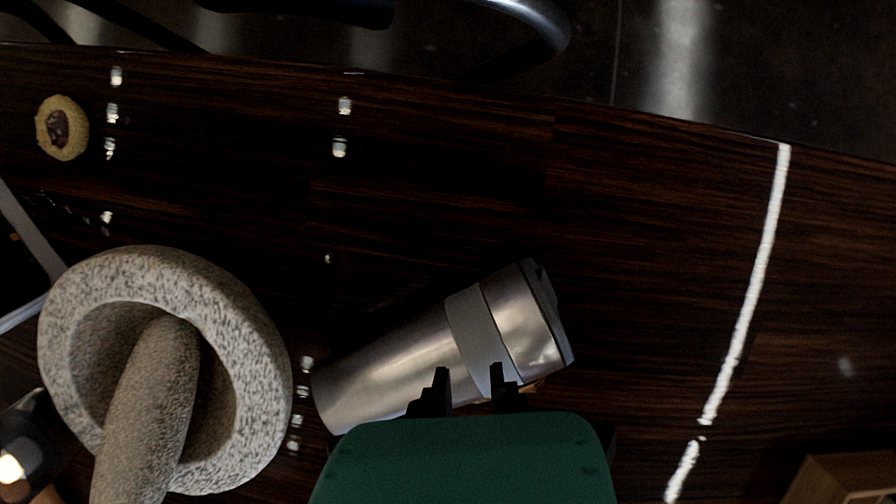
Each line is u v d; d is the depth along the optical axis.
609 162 0.317
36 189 0.440
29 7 0.516
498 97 0.335
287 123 0.375
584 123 0.320
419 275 0.358
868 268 0.251
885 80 0.831
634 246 0.315
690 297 0.304
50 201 0.436
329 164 0.369
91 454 0.455
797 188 0.273
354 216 0.367
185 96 0.394
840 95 0.890
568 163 0.325
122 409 0.280
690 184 0.301
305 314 0.383
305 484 0.396
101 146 0.417
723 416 0.296
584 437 0.125
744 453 0.289
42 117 0.414
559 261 0.331
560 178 0.328
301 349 0.386
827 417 0.263
